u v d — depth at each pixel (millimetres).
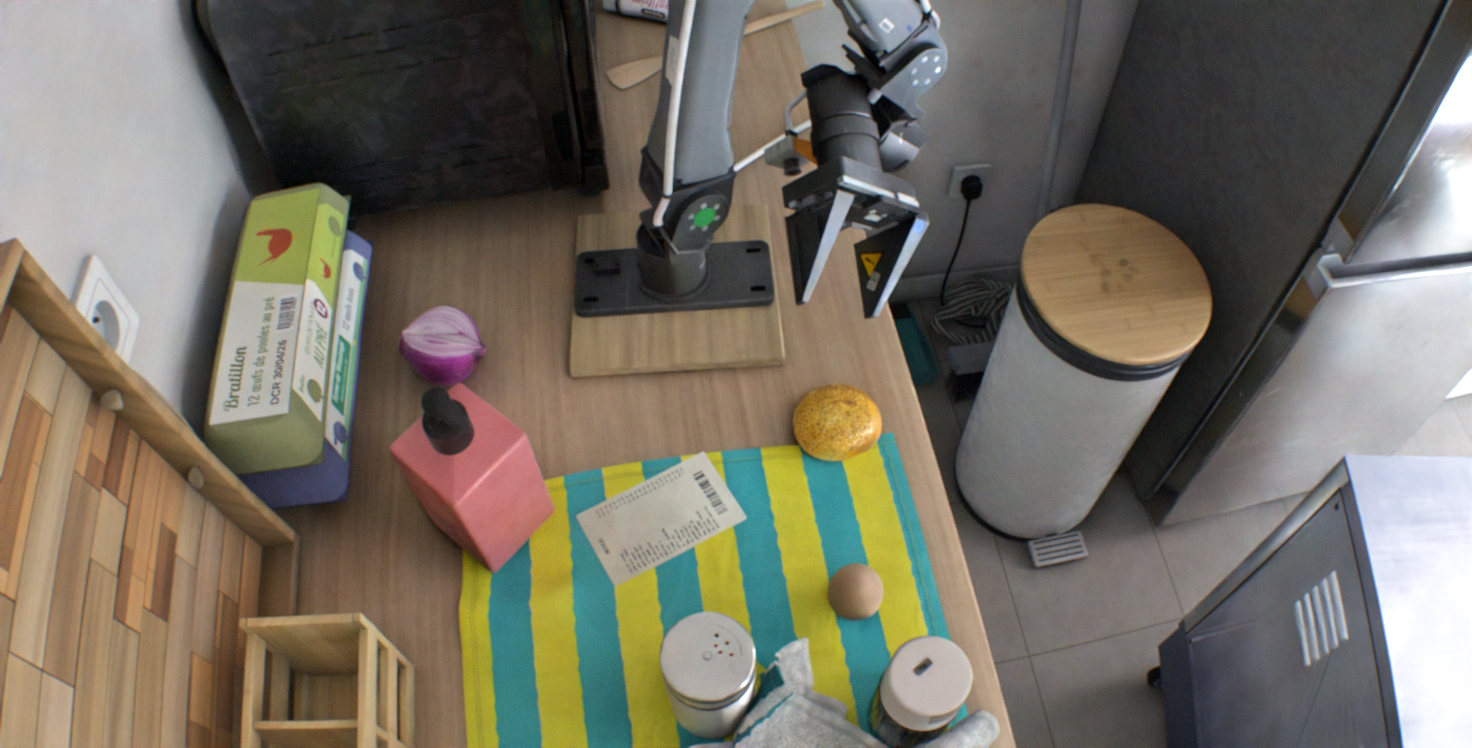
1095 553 1734
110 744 471
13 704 392
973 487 1729
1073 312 1292
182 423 603
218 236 818
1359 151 997
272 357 708
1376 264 1144
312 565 752
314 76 777
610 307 881
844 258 945
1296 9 1058
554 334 892
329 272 789
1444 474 967
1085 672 1598
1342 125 1020
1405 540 919
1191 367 1504
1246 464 1528
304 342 721
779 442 824
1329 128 1048
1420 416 1544
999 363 1497
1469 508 938
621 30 1173
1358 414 1462
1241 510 1776
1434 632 851
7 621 407
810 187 790
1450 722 788
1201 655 1338
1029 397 1432
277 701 621
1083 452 1466
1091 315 1290
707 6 647
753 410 843
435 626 725
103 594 508
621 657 713
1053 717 1552
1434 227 1025
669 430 832
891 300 2079
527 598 732
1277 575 1130
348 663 669
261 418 675
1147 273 1336
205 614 630
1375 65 931
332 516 780
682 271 858
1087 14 1510
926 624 727
